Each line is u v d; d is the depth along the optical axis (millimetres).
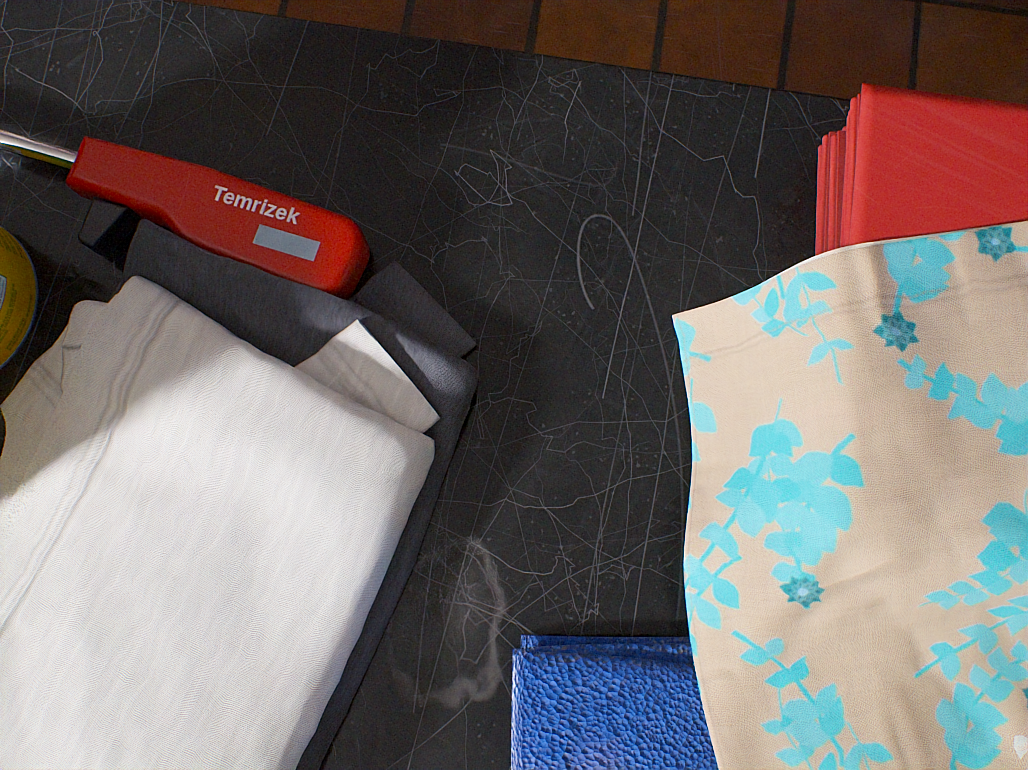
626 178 354
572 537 329
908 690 304
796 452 292
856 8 1358
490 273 347
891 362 286
